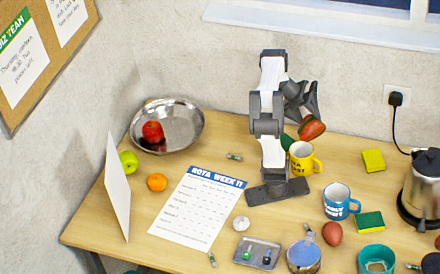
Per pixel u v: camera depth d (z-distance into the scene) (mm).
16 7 1820
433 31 2040
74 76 2165
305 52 2197
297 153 2293
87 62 2219
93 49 2238
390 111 2250
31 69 1930
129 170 2345
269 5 2190
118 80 2430
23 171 2011
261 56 2059
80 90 2213
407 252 2037
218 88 2467
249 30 2214
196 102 2566
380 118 2289
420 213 2054
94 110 2317
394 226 2104
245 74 2366
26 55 1897
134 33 2416
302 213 2177
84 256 2445
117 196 2107
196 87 2505
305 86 2169
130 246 2168
